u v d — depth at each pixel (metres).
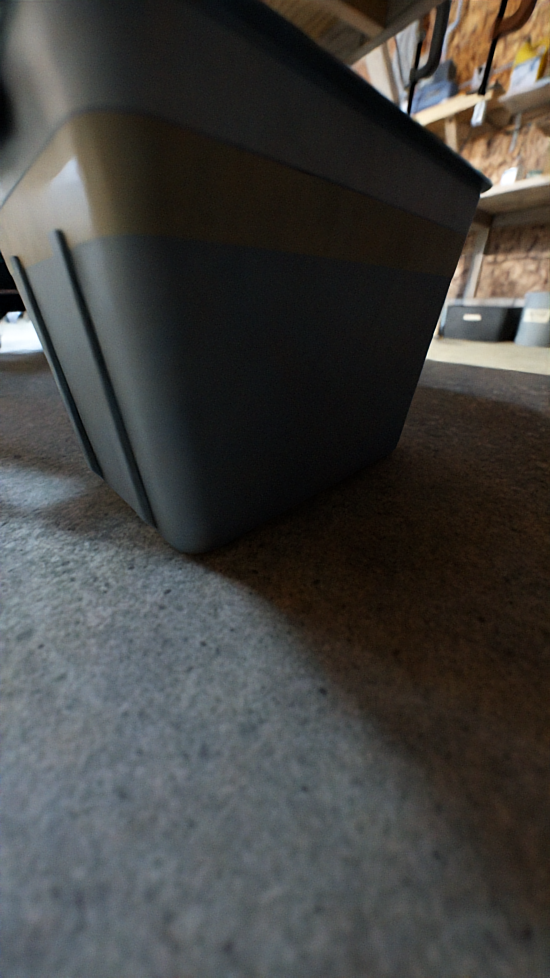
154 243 0.191
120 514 0.423
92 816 0.169
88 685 0.231
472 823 0.167
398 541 0.375
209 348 0.246
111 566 0.339
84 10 0.136
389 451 0.581
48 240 0.249
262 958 0.130
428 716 0.213
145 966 0.128
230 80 0.176
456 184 0.368
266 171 0.214
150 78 0.154
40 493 0.469
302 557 0.352
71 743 0.199
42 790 0.178
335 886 0.148
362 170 0.267
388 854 0.157
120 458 0.327
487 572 0.330
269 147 0.208
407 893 0.146
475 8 2.246
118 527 0.398
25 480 0.504
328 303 0.312
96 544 0.370
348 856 0.157
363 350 0.387
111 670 0.241
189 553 0.357
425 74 0.761
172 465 0.284
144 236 0.188
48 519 0.412
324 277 0.293
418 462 0.560
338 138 0.239
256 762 0.192
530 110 2.194
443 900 0.144
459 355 1.759
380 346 0.409
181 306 0.217
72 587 0.313
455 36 2.376
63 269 0.236
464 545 0.367
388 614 0.286
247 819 0.169
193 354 0.239
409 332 0.445
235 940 0.135
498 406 0.873
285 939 0.135
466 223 0.422
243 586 0.316
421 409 0.840
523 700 0.221
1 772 0.185
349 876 0.151
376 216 0.303
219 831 0.165
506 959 0.129
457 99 2.203
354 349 0.374
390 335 0.414
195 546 0.345
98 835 0.163
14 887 0.147
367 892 0.146
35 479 0.507
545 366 1.479
